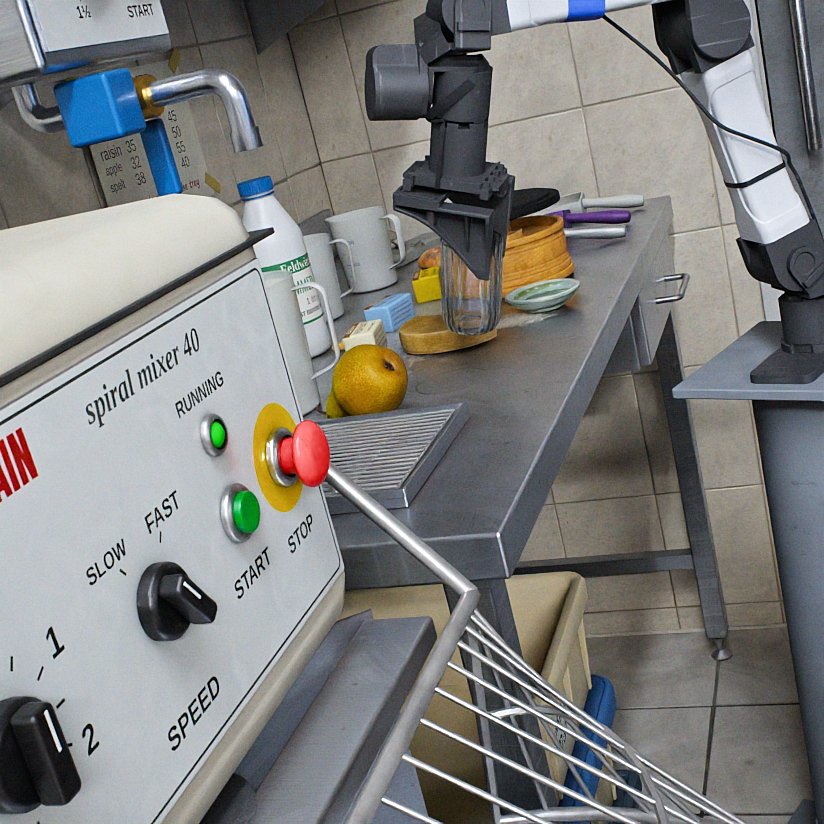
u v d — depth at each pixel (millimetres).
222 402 618
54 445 485
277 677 644
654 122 2085
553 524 2427
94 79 971
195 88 1003
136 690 518
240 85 1000
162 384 566
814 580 1353
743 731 2070
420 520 949
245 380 644
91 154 1581
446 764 1594
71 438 496
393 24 2155
